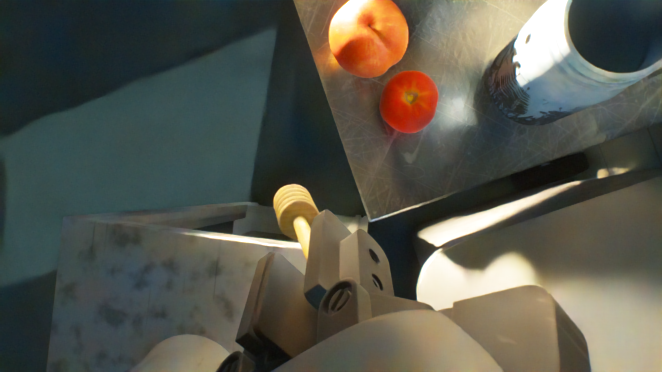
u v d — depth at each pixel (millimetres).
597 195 460
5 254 1459
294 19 1369
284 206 201
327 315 98
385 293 118
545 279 401
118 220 582
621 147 993
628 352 387
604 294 392
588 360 69
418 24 488
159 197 1406
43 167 1449
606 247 400
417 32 488
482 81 480
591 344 391
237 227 1235
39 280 1445
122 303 533
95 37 1437
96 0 1439
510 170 475
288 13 1371
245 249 518
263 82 1376
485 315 76
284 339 122
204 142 1393
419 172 486
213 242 522
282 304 132
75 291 540
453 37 484
